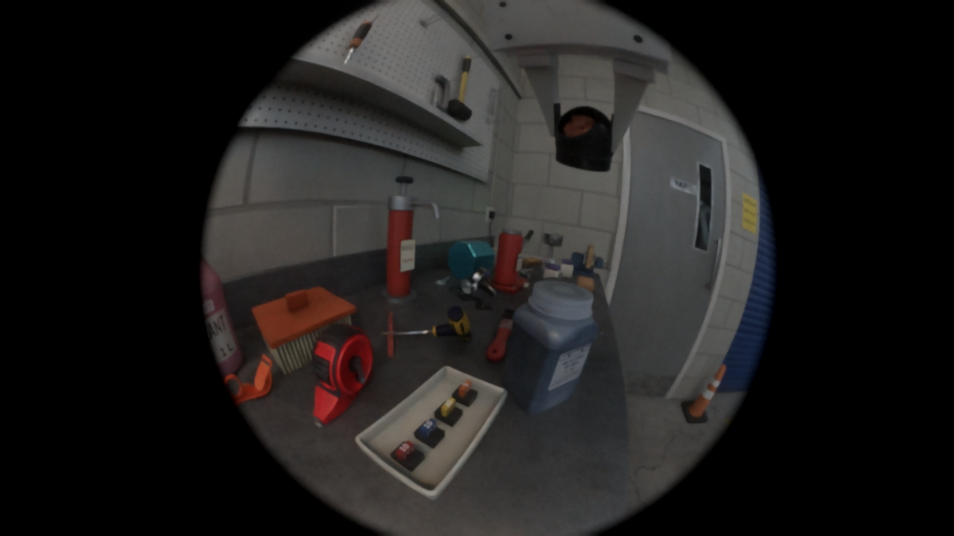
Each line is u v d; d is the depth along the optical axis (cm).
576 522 6.8
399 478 10.3
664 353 108.5
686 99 67.1
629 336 119.7
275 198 25.8
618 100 10.1
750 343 70.7
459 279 71.1
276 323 18.8
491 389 23.7
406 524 6.3
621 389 24.9
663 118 82.7
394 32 28.8
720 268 81.9
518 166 133.3
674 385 103.5
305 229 34.6
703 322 91.6
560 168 122.3
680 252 97.5
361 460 11.6
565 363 20.3
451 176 79.8
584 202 120.3
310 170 31.7
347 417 16.0
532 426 19.7
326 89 24.0
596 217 118.9
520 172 133.5
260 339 20.4
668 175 92.4
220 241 15.0
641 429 85.9
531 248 139.6
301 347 20.6
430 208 73.7
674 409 93.0
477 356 32.7
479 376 28.0
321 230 38.7
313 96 22.8
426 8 29.7
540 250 137.5
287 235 30.6
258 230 23.7
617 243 114.6
